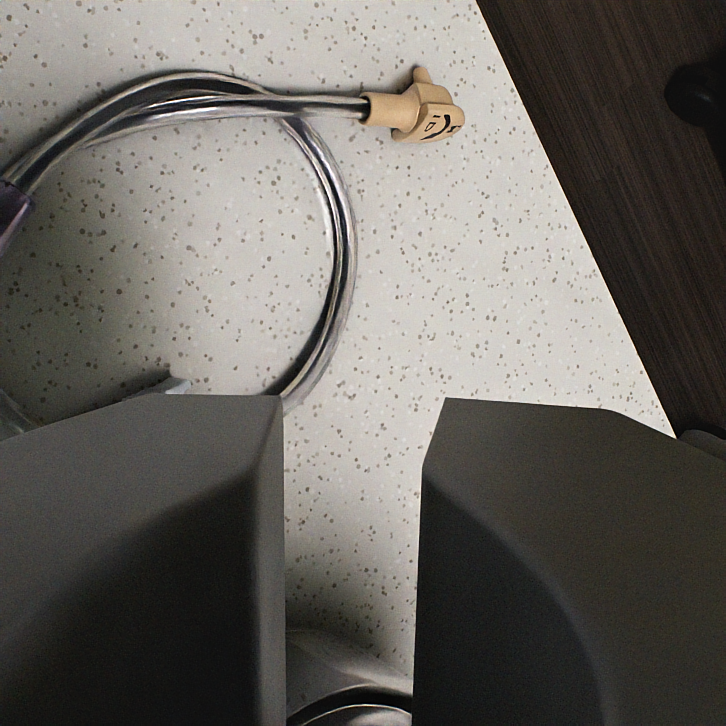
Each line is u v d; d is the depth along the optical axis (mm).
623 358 262
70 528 67
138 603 69
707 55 1512
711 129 1532
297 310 219
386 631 238
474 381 242
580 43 1403
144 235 202
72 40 191
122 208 199
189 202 205
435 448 85
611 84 1435
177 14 200
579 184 1429
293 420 221
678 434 1570
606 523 70
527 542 66
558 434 91
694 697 51
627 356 263
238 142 209
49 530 67
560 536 67
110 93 196
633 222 1482
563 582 61
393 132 223
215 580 77
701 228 1544
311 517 226
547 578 62
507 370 246
